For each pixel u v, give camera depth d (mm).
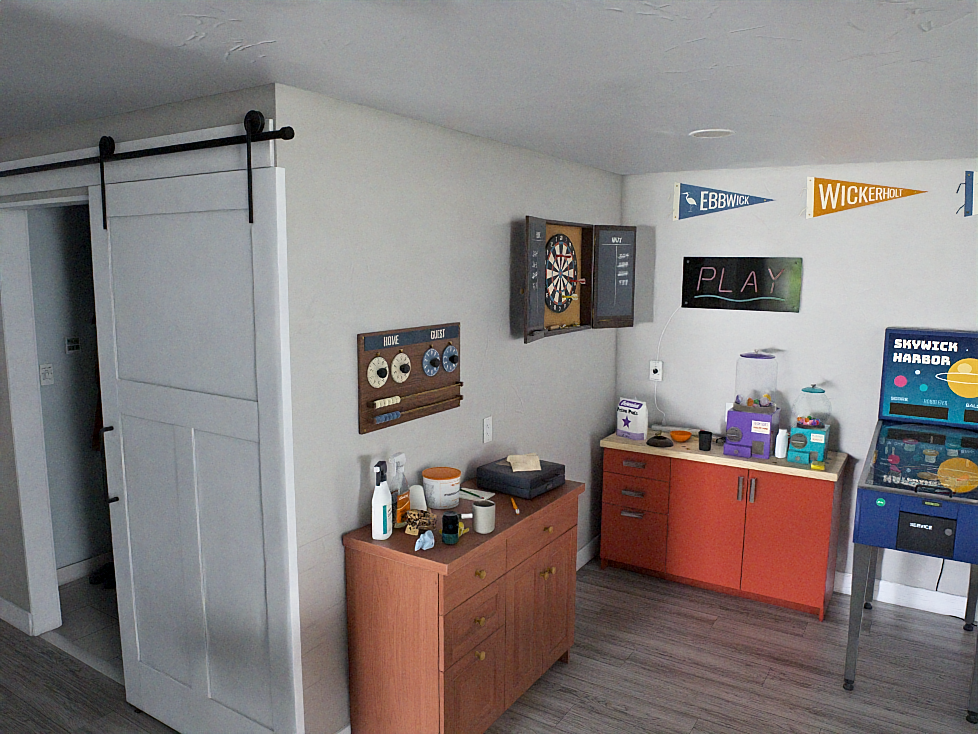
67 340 3942
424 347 2859
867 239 3754
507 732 2810
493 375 3350
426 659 2422
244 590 2436
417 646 2436
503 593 2691
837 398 3922
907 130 2796
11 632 3490
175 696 2736
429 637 2403
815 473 3580
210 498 2476
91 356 4086
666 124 2784
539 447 3797
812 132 2893
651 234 4375
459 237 3031
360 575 2541
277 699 2399
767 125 2765
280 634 2348
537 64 1948
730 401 4237
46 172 2876
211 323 2363
